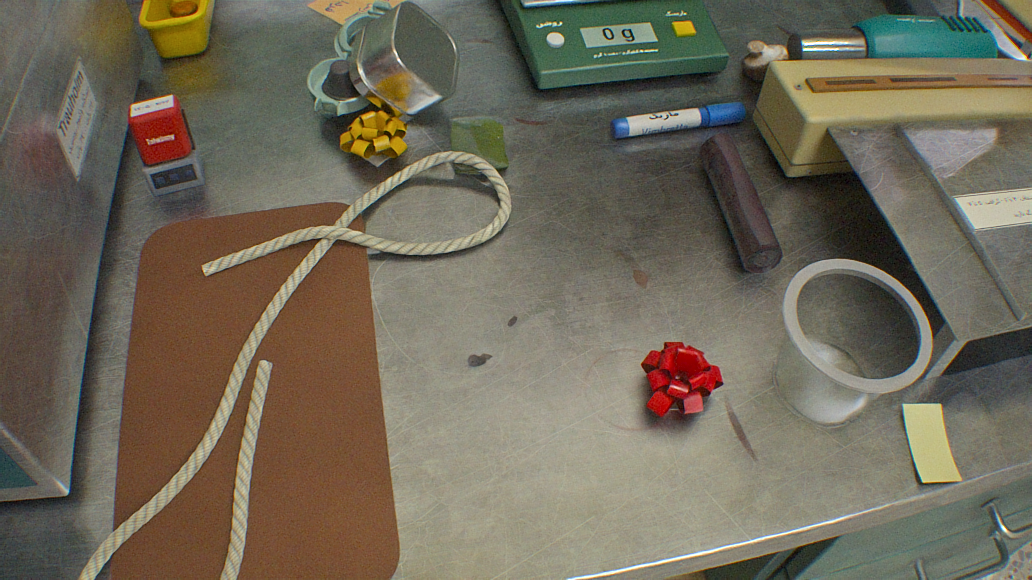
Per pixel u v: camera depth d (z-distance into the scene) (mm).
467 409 503
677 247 592
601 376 520
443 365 523
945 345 493
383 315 546
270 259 569
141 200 611
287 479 463
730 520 458
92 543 434
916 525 575
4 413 372
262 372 499
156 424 482
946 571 824
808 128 588
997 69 648
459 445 487
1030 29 568
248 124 670
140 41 753
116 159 609
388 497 459
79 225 515
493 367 523
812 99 596
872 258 592
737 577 693
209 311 539
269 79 710
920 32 685
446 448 485
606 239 595
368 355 520
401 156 646
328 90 663
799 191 635
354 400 499
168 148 583
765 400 511
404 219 603
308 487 461
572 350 533
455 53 665
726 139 623
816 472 478
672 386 483
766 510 462
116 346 523
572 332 542
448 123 674
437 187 625
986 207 540
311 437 481
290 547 437
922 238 517
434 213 607
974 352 538
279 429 484
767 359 531
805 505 464
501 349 532
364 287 555
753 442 491
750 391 515
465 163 622
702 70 717
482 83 710
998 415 504
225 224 590
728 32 779
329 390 503
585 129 673
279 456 472
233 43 747
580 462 481
